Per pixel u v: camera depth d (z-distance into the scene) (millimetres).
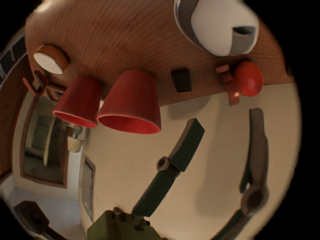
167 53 106
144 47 102
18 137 663
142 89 124
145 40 91
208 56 90
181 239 103
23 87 665
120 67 144
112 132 512
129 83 125
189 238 94
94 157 632
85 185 633
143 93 122
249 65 51
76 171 1494
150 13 52
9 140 446
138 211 65
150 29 74
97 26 66
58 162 2983
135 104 110
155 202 74
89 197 518
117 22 65
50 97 235
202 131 98
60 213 681
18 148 630
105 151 514
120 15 55
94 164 601
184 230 118
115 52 113
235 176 107
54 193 998
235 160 119
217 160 148
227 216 74
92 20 55
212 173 146
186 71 124
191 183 170
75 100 140
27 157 1687
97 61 129
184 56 104
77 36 74
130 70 144
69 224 561
